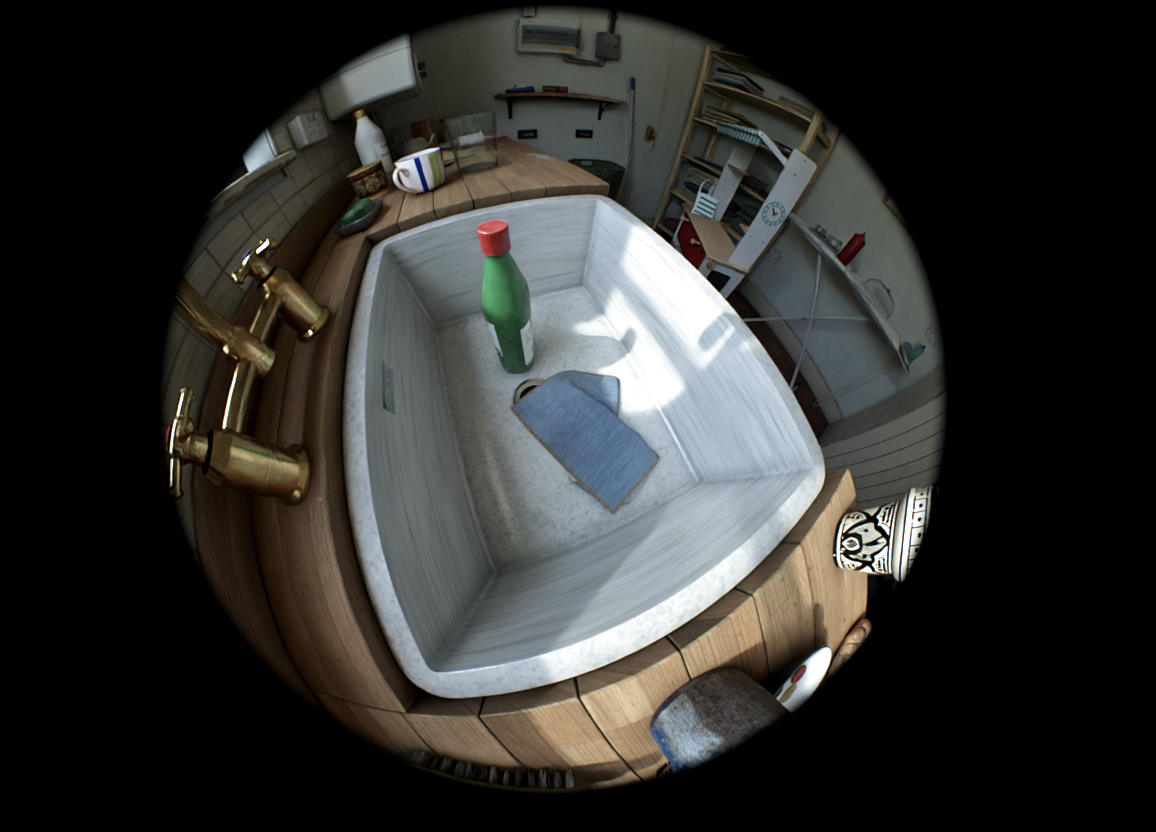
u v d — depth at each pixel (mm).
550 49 370
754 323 1452
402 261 313
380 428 180
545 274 466
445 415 374
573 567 236
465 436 378
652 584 141
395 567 125
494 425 387
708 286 240
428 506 212
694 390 309
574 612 142
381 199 284
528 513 331
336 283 210
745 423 234
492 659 102
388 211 298
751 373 209
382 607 103
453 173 380
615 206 324
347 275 215
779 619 81
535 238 378
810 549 101
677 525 228
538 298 516
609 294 442
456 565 209
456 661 101
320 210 255
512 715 64
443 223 291
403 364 269
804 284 1027
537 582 225
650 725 54
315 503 112
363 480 140
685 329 288
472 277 405
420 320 388
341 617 81
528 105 727
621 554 221
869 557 53
